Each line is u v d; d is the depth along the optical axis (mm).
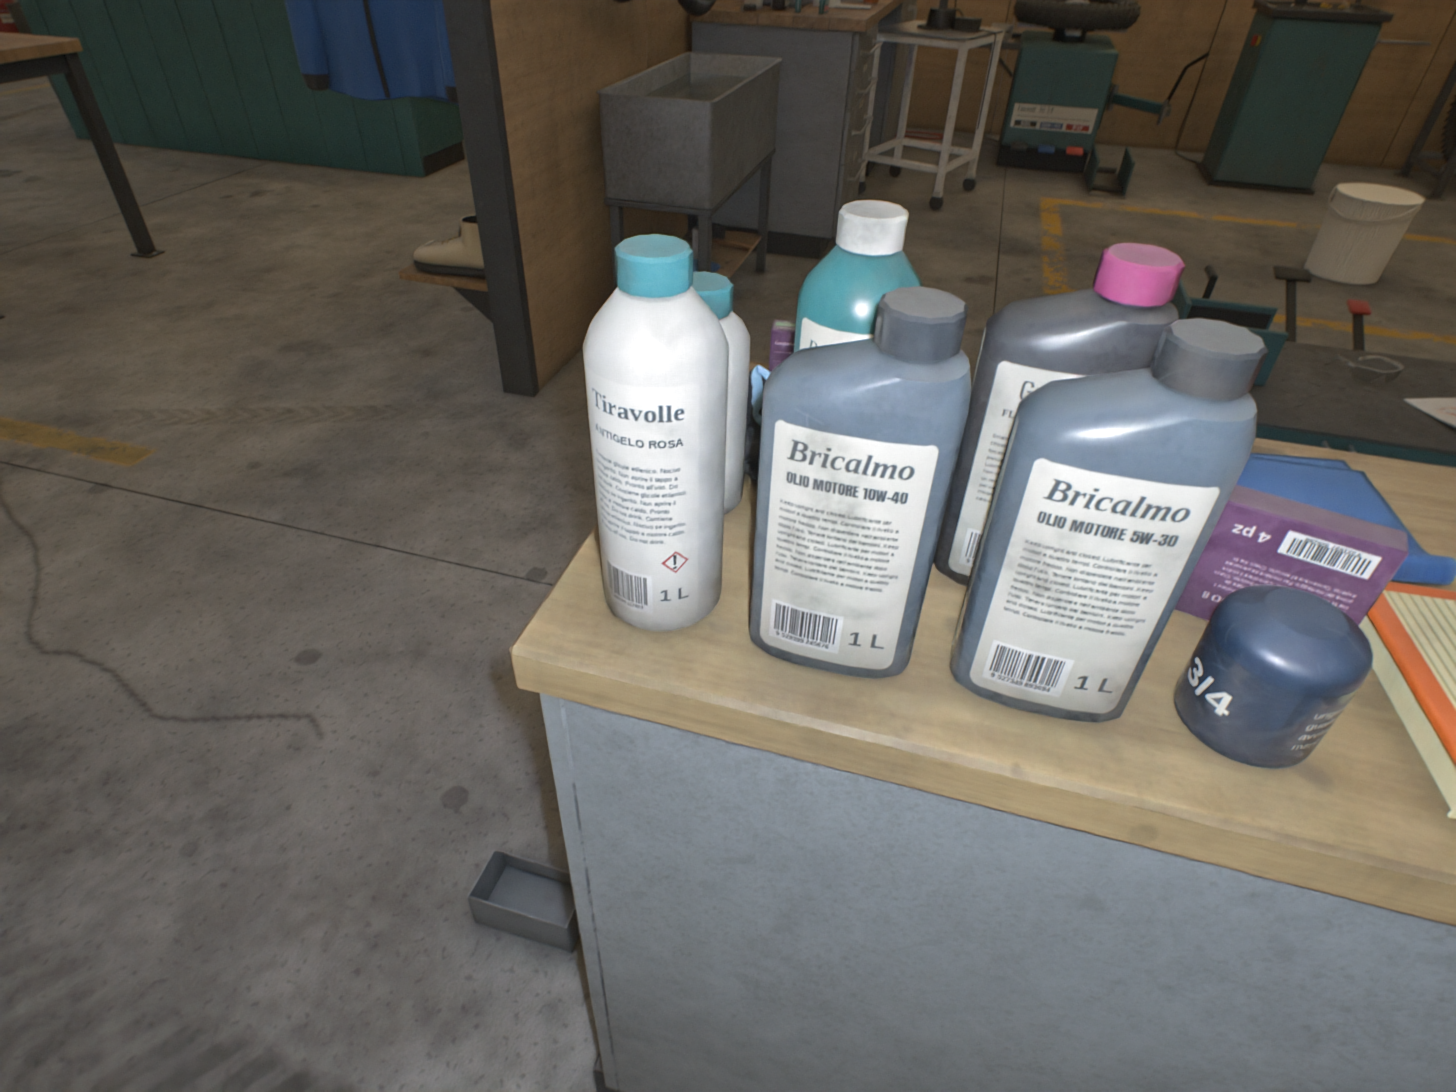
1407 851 432
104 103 4747
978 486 536
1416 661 495
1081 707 481
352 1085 1084
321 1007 1158
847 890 597
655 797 597
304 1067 1099
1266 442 761
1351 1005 511
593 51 2504
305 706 1581
